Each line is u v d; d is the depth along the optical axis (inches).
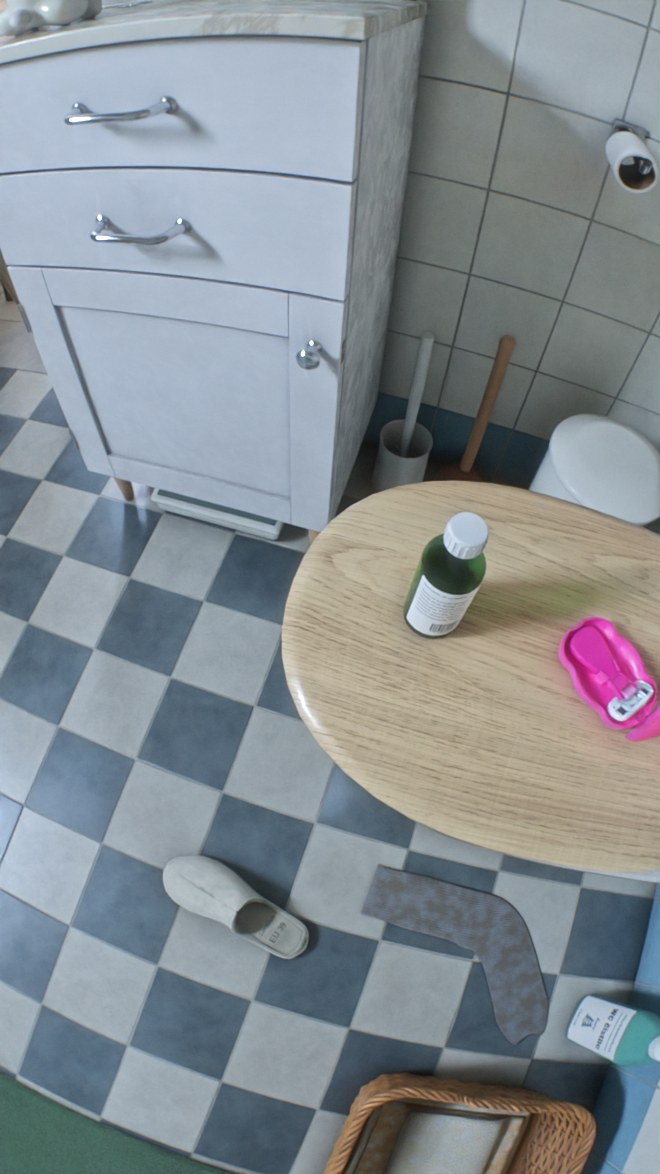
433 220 28.52
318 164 16.43
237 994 27.48
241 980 27.90
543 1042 25.30
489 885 30.66
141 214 19.95
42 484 44.89
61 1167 20.11
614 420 32.86
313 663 18.91
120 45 13.38
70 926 28.99
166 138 16.65
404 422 41.33
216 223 19.64
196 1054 25.40
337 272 20.26
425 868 31.32
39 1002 26.30
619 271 26.72
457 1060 25.13
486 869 31.17
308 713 18.25
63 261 23.02
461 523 15.10
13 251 22.98
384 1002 27.25
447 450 44.65
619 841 15.77
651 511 29.41
